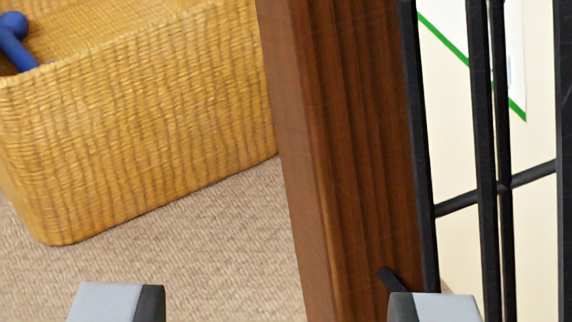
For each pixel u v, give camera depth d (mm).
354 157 456
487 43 341
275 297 1015
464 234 868
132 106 1049
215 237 1081
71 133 1034
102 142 1053
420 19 817
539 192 736
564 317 341
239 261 1053
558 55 297
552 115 689
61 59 998
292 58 433
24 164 1034
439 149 861
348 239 474
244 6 1052
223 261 1056
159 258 1069
